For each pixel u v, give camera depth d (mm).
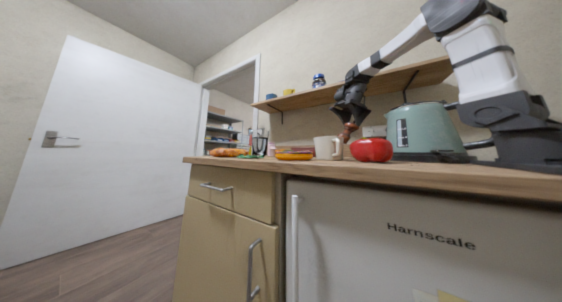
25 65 944
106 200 1057
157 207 1287
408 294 196
